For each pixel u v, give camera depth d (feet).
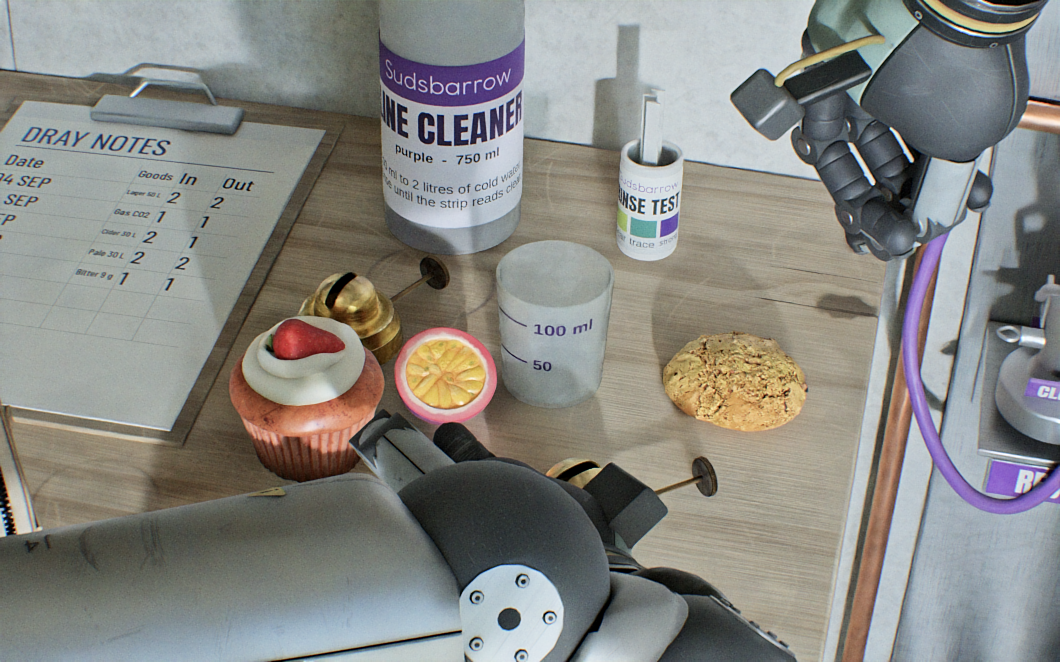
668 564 2.904
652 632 1.759
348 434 2.974
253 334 3.342
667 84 3.750
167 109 3.883
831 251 3.588
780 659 1.810
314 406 2.928
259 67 3.952
